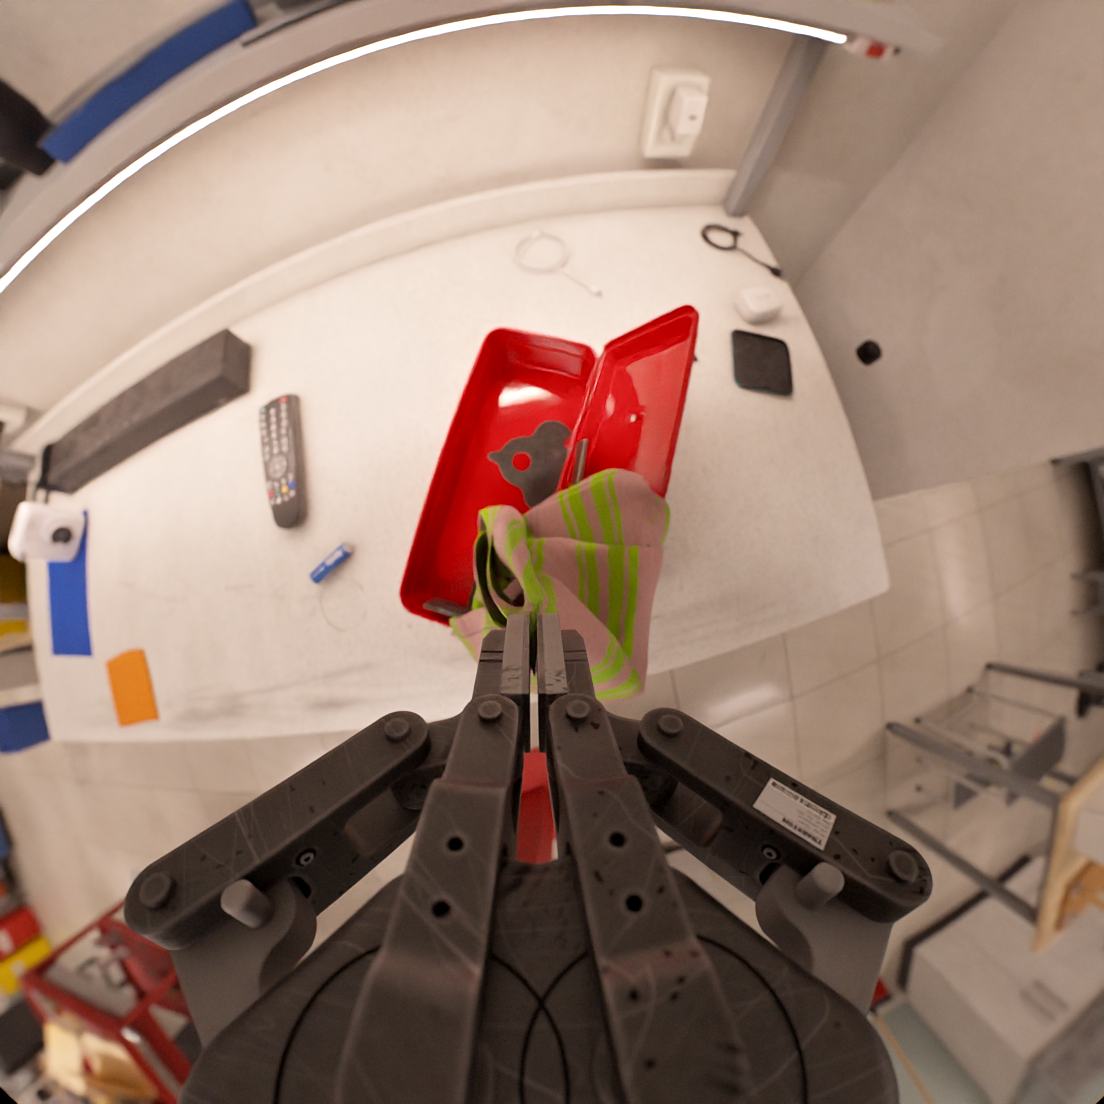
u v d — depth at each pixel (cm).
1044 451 31.6
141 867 111.3
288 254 41.0
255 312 45.5
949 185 30.2
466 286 45.2
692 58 24.9
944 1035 63.4
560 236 45.8
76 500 44.1
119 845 112.1
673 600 41.8
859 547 42.0
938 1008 72.0
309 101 22.4
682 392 25.1
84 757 116.3
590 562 27.4
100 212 21.0
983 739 113.1
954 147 26.3
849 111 29.2
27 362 30.2
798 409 43.4
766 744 116.4
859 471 42.7
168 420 41.2
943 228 34.7
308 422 44.0
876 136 32.3
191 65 10.0
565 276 45.2
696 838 6.0
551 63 25.1
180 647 41.9
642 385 32.2
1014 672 100.9
